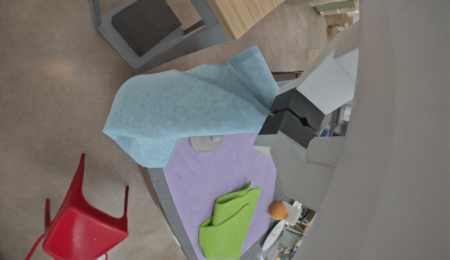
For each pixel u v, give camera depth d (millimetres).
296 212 531
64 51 578
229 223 331
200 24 756
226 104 83
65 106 645
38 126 553
